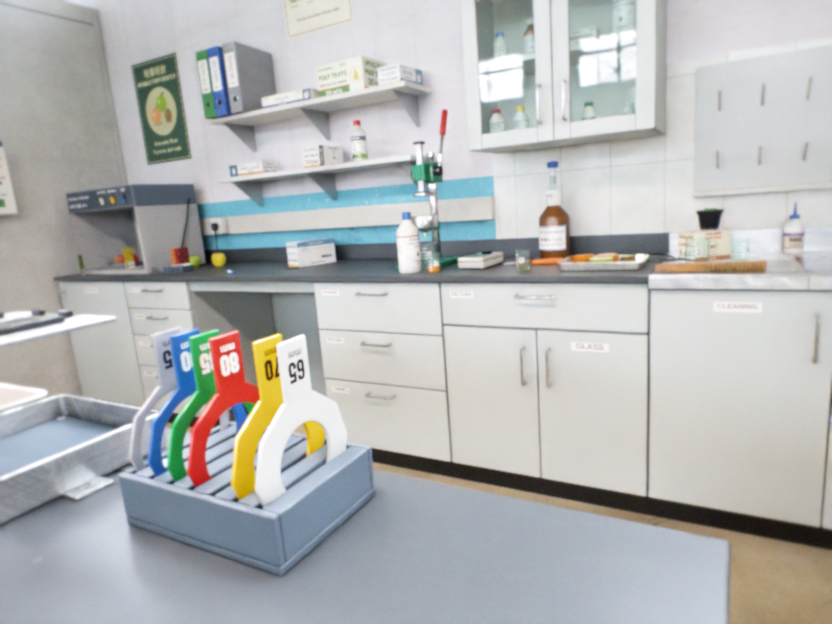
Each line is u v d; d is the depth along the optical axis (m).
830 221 1.943
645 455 1.836
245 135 3.057
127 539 0.492
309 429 0.519
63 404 0.784
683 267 1.722
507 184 2.472
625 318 1.775
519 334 1.961
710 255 1.921
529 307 1.922
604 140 2.201
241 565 0.443
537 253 2.458
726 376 1.668
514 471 2.087
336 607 0.389
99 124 3.551
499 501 0.507
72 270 3.437
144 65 3.421
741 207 2.062
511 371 2.006
